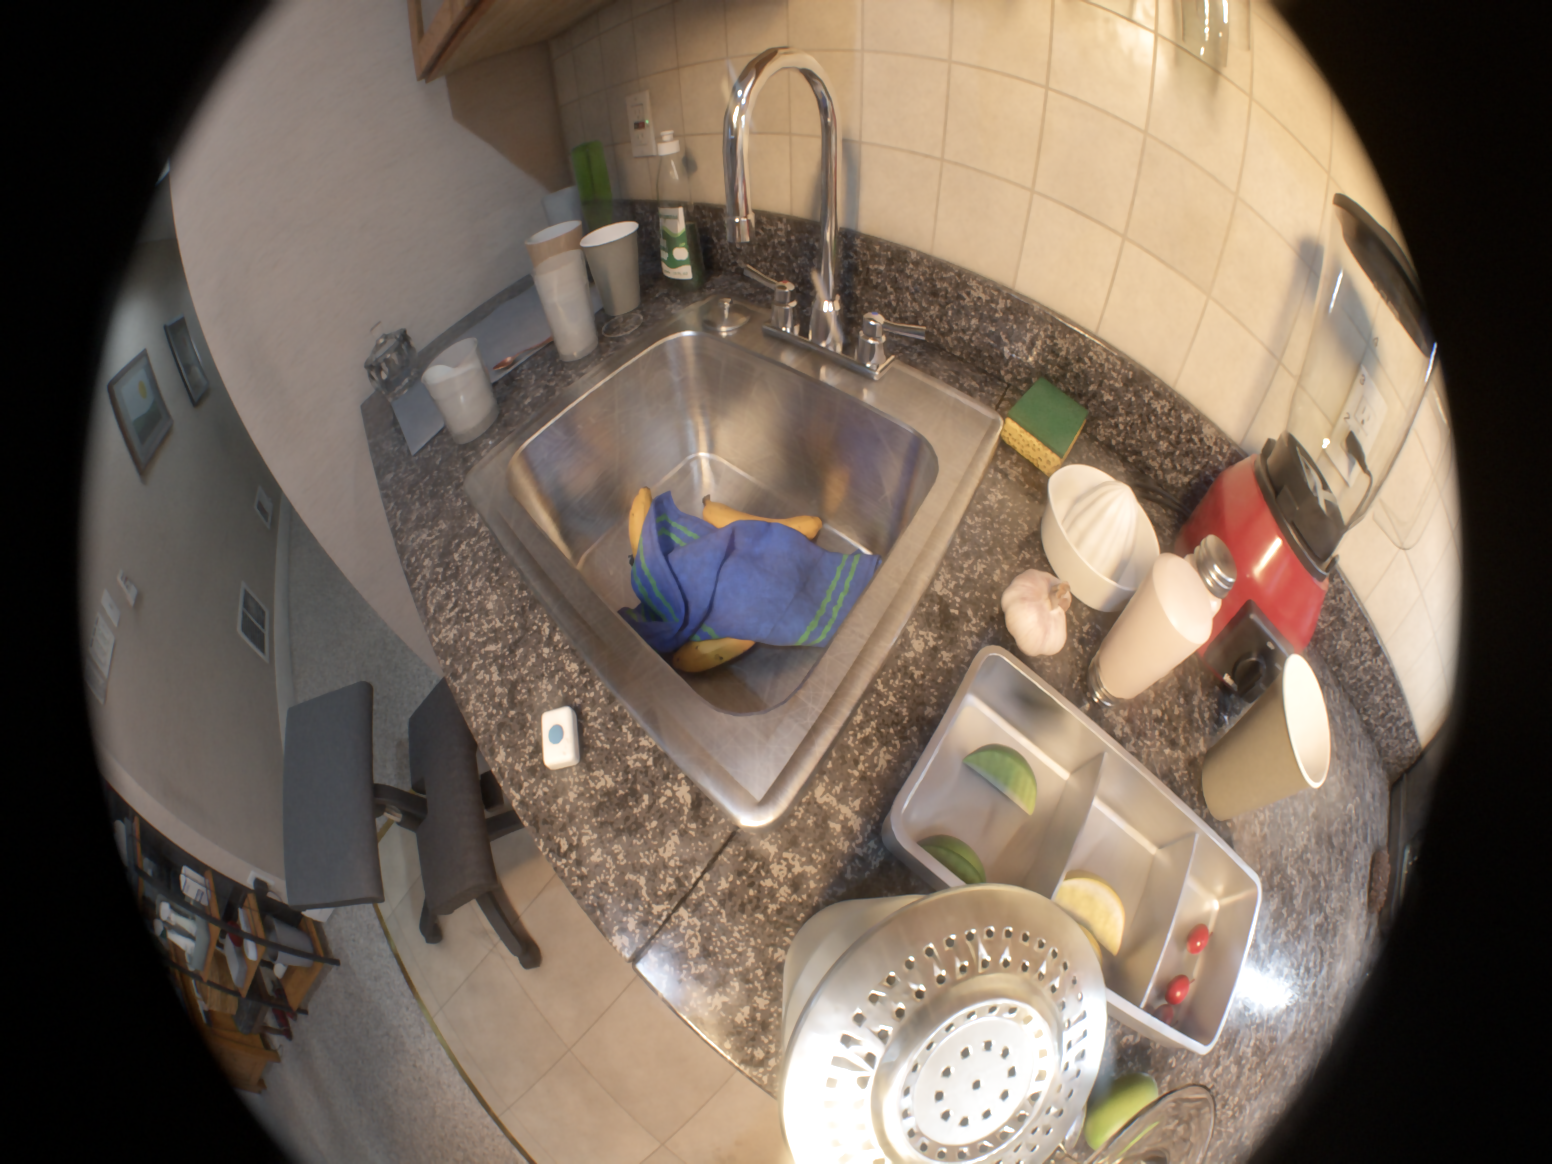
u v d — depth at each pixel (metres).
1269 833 0.157
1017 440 0.389
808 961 0.106
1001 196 0.343
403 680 1.261
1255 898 0.110
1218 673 0.229
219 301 0.196
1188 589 0.177
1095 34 0.151
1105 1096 0.094
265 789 0.683
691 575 0.470
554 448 0.467
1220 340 0.241
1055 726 0.224
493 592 0.330
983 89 0.273
